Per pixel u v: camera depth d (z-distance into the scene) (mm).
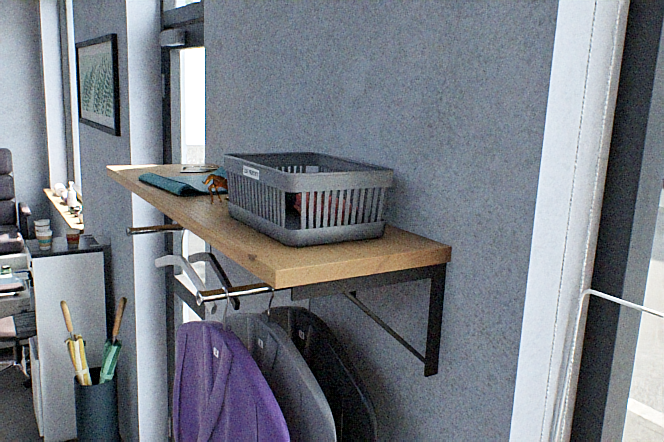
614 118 811
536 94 748
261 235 913
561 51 729
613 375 850
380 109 1029
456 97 869
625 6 779
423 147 940
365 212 897
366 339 1121
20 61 5146
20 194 5350
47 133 5155
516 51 770
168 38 2344
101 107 3019
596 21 753
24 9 5086
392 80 994
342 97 1129
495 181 817
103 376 2905
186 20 2274
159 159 2678
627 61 789
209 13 1682
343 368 995
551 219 784
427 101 924
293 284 758
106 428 2942
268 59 1385
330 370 1028
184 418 1198
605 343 848
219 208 1102
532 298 795
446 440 946
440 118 902
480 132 834
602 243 840
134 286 2742
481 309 858
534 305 800
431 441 978
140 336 2794
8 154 5097
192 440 1183
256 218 928
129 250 2775
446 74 883
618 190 814
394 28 980
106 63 2839
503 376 831
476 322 869
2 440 3163
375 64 1032
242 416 957
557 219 790
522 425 840
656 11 751
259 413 901
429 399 974
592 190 819
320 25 1177
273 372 1032
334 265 787
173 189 1216
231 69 1577
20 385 3737
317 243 866
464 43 847
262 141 1446
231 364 978
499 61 795
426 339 969
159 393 2903
